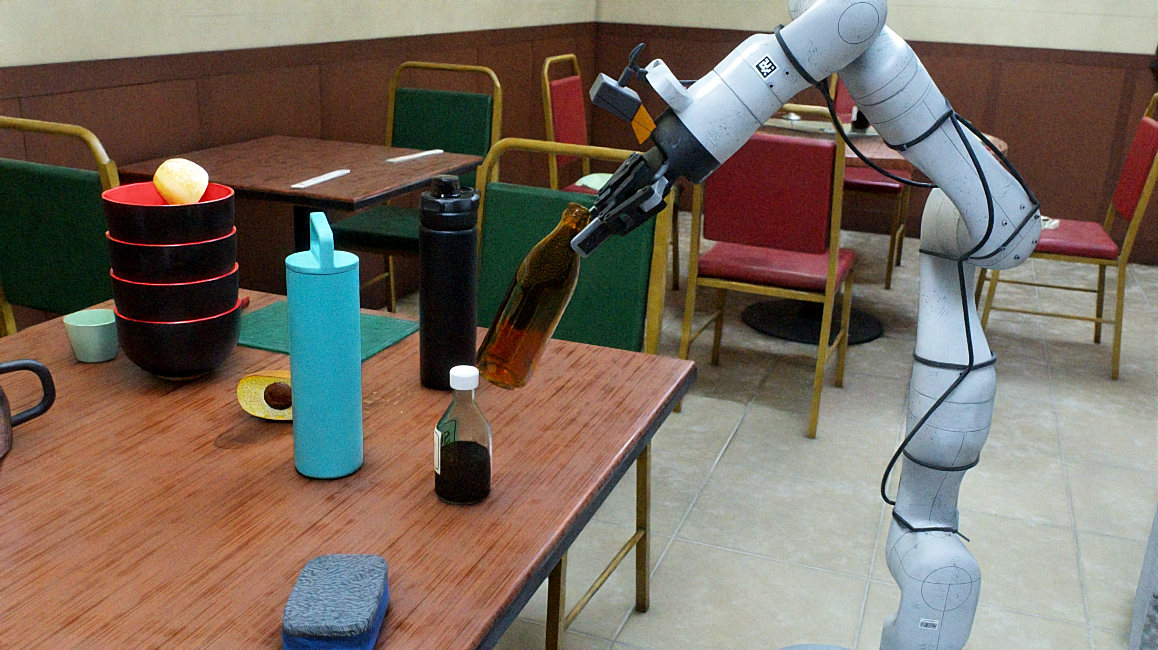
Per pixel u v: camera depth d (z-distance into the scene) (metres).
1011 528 2.632
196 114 2.957
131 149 2.746
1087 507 2.757
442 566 0.961
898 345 3.937
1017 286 4.797
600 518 2.592
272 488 1.088
